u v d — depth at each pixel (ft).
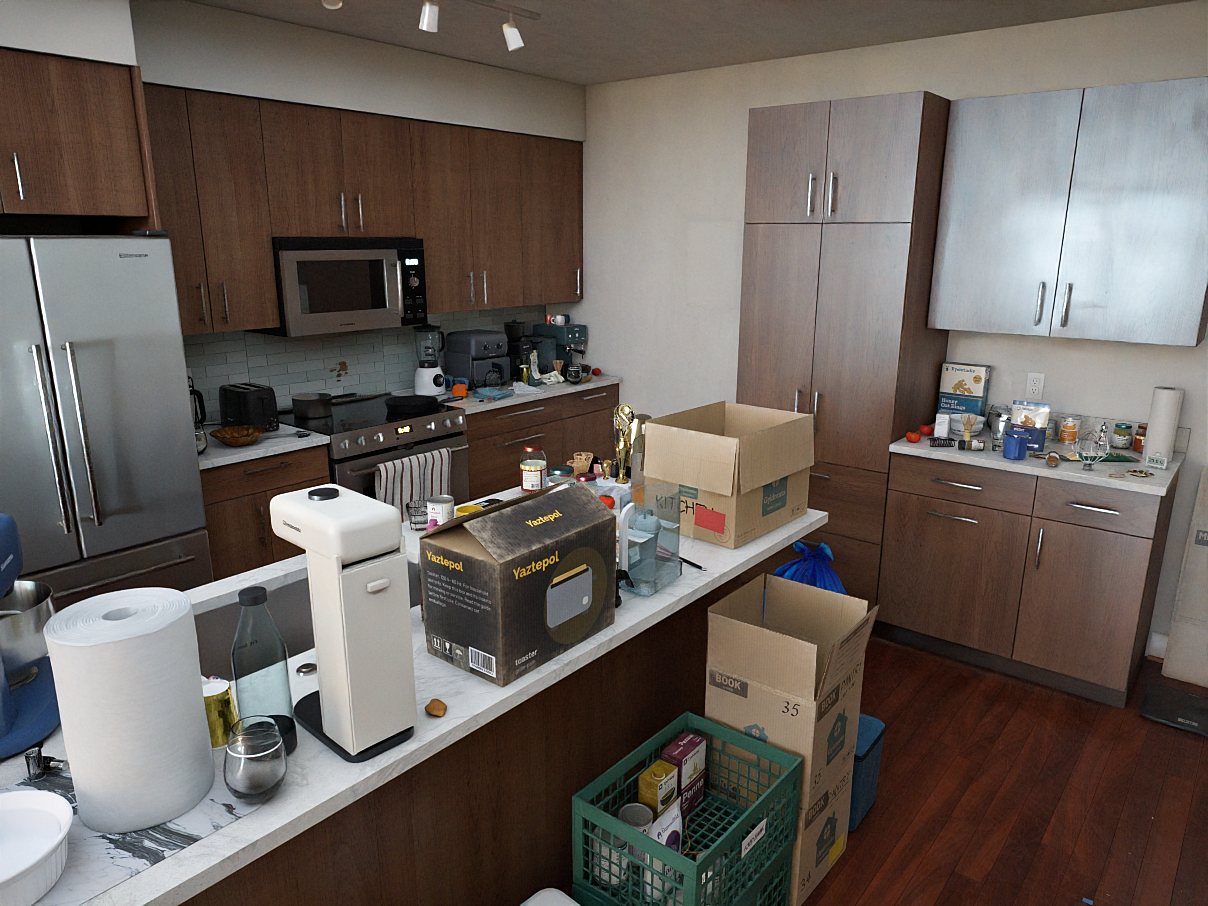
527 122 15.005
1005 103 10.663
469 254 14.552
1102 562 10.156
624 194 15.952
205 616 6.520
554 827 7.341
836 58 12.950
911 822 8.486
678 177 15.135
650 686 8.204
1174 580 11.485
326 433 11.885
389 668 4.498
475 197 14.445
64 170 8.841
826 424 12.075
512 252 15.335
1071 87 11.100
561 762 7.261
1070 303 10.651
